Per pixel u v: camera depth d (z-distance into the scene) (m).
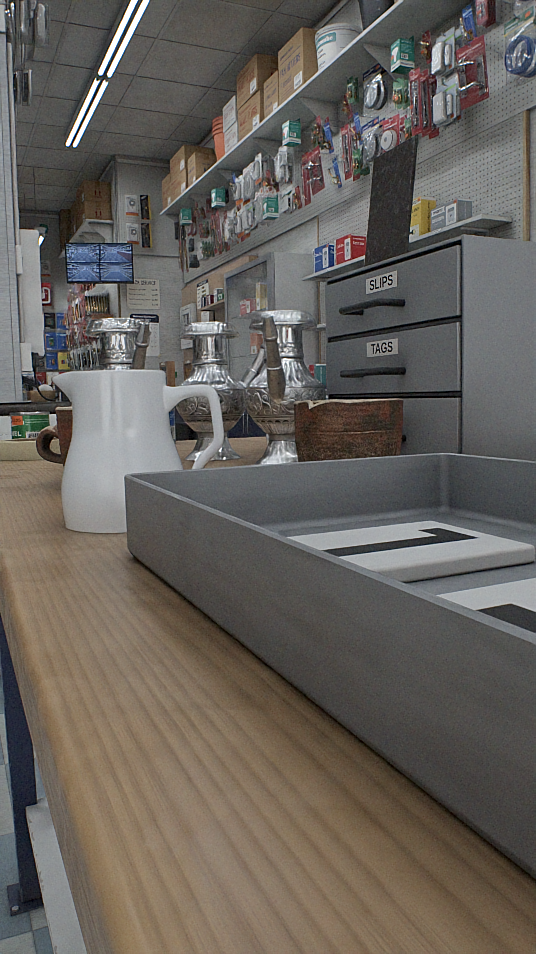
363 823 0.125
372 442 0.581
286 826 0.125
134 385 0.412
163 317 7.243
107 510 0.406
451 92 3.175
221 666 0.201
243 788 0.138
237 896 0.107
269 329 0.718
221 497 0.372
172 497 0.270
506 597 0.220
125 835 0.123
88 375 0.412
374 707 0.145
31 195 8.183
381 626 0.141
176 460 0.434
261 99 4.699
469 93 3.040
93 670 0.200
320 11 4.376
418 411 0.707
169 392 0.430
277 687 0.186
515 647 0.107
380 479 0.413
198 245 6.810
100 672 0.199
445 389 0.666
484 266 0.646
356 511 0.408
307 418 0.593
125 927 0.102
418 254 0.703
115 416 0.410
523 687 0.106
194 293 6.824
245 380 0.902
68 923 0.903
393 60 3.419
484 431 0.662
